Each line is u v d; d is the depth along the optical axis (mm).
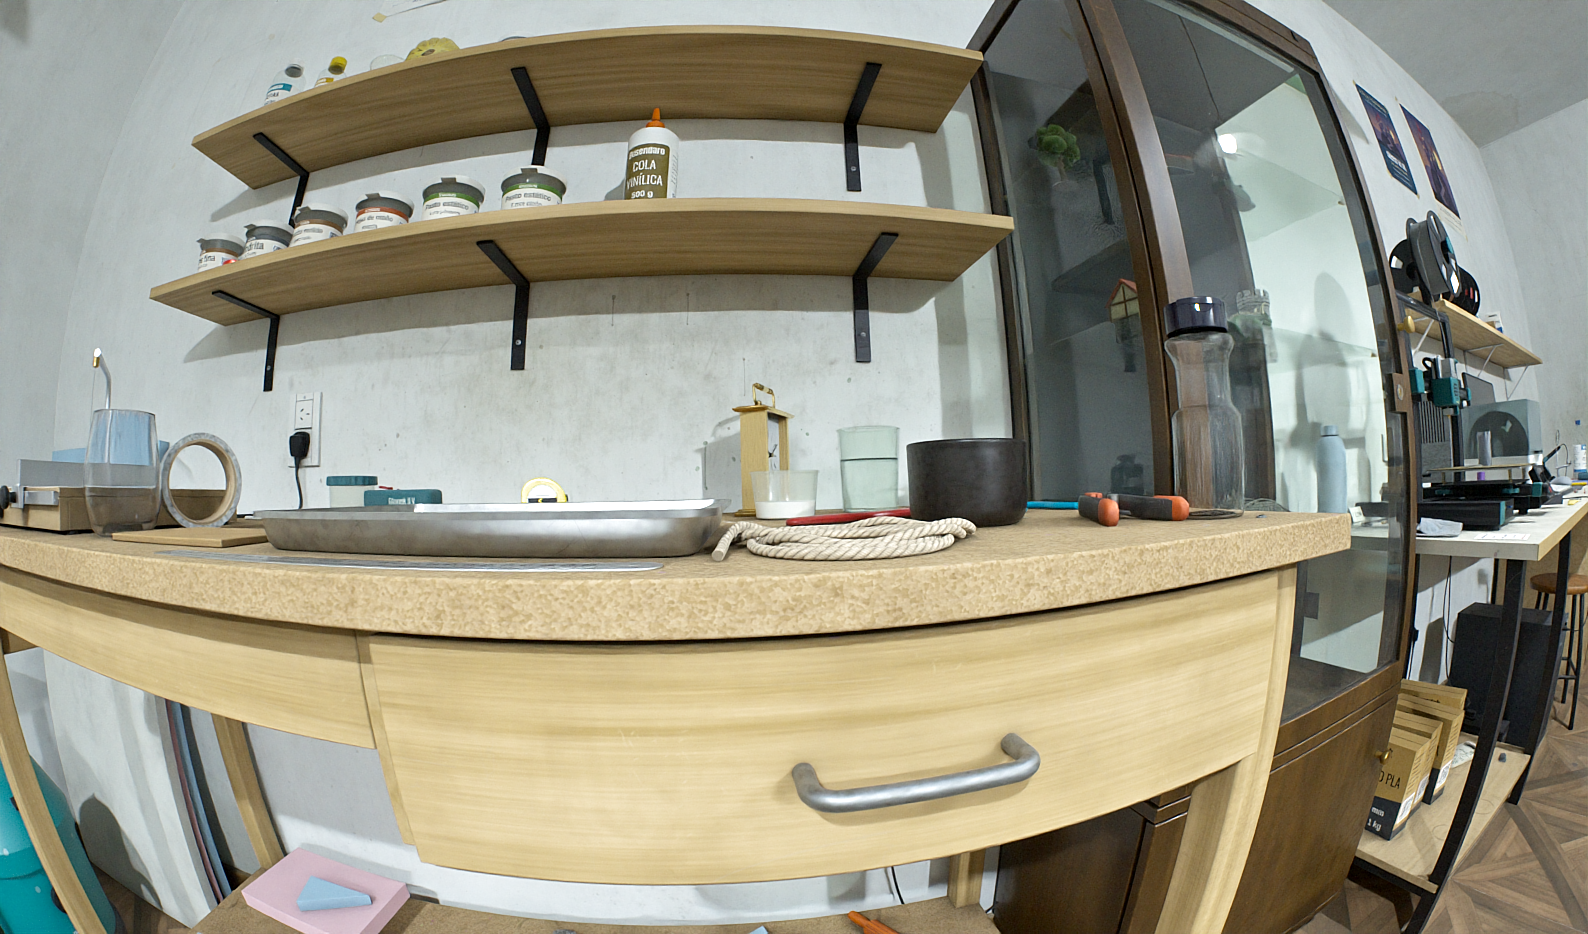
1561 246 1125
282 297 644
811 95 787
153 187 636
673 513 281
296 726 218
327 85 539
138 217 629
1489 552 465
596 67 667
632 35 612
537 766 223
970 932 703
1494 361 1278
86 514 233
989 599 243
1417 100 1357
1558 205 1060
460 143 775
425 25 762
